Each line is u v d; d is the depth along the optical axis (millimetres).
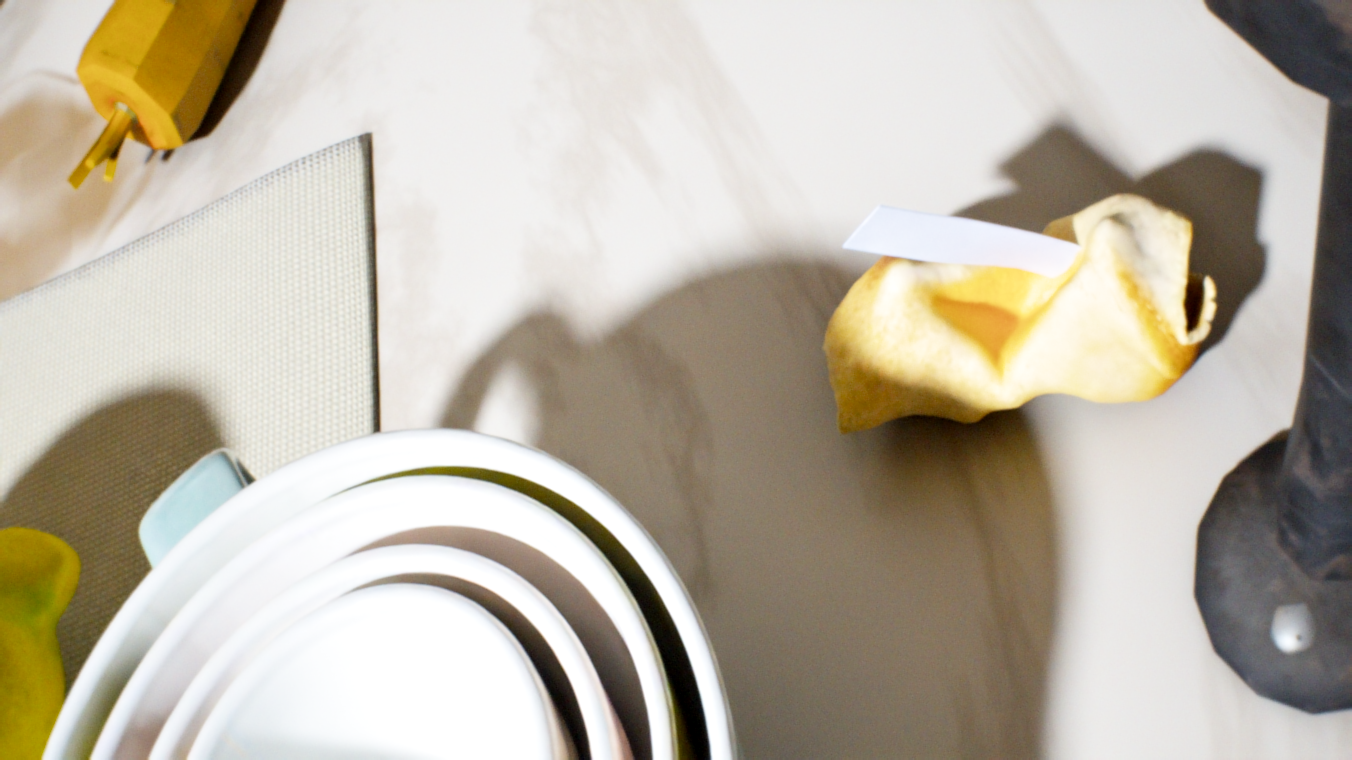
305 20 394
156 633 237
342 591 231
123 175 393
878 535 280
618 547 221
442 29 375
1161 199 288
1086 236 261
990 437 280
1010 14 318
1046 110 305
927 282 270
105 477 349
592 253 330
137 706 229
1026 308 279
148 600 234
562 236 335
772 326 306
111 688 233
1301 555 242
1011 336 273
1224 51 296
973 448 280
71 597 337
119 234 385
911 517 279
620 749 205
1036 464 275
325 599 231
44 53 429
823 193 315
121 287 372
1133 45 304
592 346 320
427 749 244
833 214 312
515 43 364
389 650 230
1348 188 188
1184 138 292
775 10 340
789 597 281
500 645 211
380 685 235
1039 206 297
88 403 360
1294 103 286
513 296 332
